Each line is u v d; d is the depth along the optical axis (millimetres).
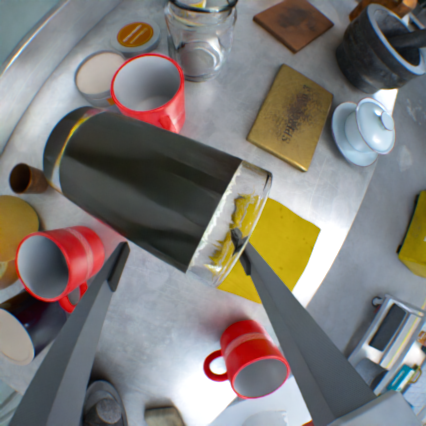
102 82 236
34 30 172
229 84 289
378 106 250
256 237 288
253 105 295
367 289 1371
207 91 285
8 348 163
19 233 221
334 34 314
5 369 246
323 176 312
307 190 309
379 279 1387
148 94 262
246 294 288
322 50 310
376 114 245
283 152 288
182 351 291
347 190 320
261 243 289
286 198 305
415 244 1231
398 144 1386
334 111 293
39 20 171
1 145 235
